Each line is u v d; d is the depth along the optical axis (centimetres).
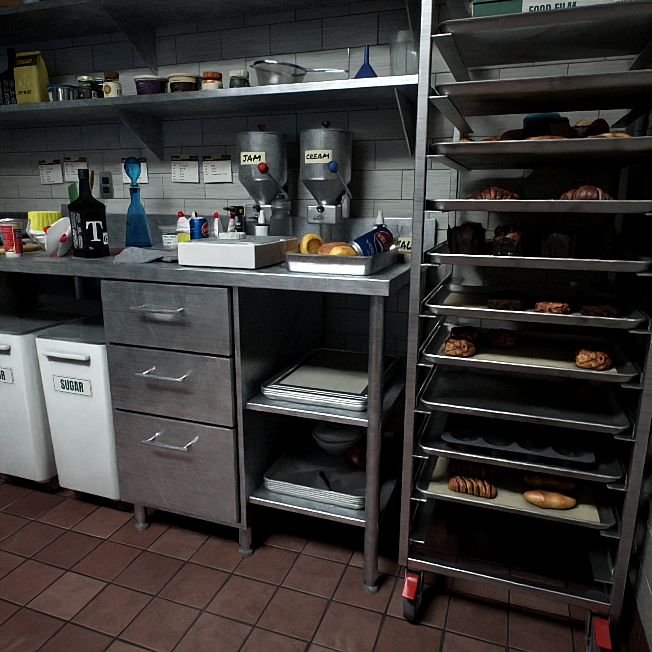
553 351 134.2
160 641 133.7
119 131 223.7
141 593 150.0
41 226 179.6
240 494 156.6
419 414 205.7
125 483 168.9
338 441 173.9
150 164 222.1
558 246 115.7
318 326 203.4
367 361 178.4
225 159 209.0
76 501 195.2
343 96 170.1
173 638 134.6
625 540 118.1
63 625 138.8
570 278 177.0
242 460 153.6
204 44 202.6
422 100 112.5
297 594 149.7
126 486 169.1
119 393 161.5
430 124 181.3
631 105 121.8
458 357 122.3
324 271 134.3
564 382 136.9
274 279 135.2
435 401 133.0
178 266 148.7
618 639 134.8
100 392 170.4
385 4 177.9
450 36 108.8
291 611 143.6
